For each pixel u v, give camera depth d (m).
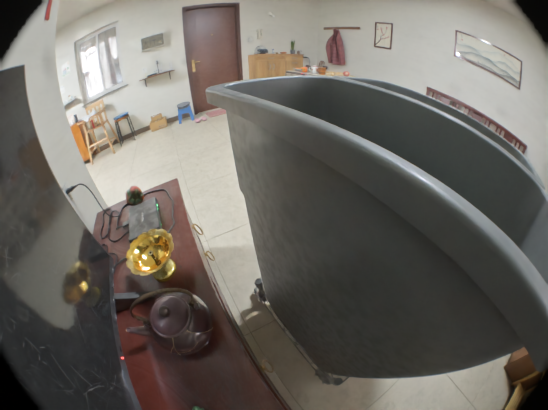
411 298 0.107
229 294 0.888
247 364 0.304
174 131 2.609
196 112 3.179
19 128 0.080
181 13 1.822
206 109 3.315
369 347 0.181
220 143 2.132
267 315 0.813
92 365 0.131
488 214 0.179
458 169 0.212
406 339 0.122
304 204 0.179
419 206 0.071
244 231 1.186
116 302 0.331
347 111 0.354
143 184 1.595
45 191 0.175
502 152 0.134
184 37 2.164
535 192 0.089
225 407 0.229
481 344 0.055
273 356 0.671
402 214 0.081
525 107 0.679
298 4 2.528
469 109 1.526
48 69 0.196
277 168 0.195
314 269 0.217
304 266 0.238
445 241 0.063
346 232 0.143
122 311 0.352
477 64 1.076
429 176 0.070
